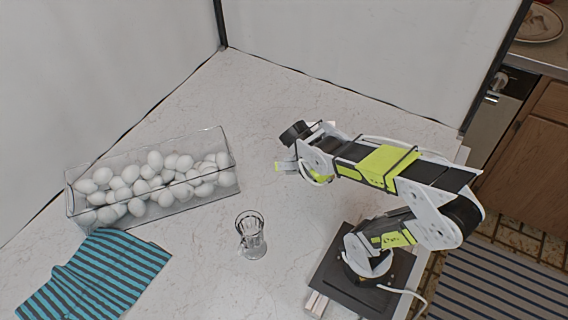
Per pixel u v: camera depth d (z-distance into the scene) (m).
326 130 0.742
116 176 1.013
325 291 0.857
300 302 0.889
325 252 0.962
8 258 0.967
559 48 1.280
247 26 1.354
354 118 1.237
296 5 1.192
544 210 1.675
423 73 1.124
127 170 0.999
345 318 0.866
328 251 0.914
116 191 0.988
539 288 1.712
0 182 0.918
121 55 1.083
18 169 0.950
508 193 1.714
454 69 1.075
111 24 1.015
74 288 0.888
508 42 0.922
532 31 1.326
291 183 1.089
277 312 0.877
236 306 0.886
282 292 0.904
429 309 1.666
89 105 1.052
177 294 0.905
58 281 0.907
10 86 0.849
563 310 1.654
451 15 0.968
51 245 0.987
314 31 1.218
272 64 1.407
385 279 0.855
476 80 1.054
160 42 1.191
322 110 1.261
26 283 0.928
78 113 1.034
